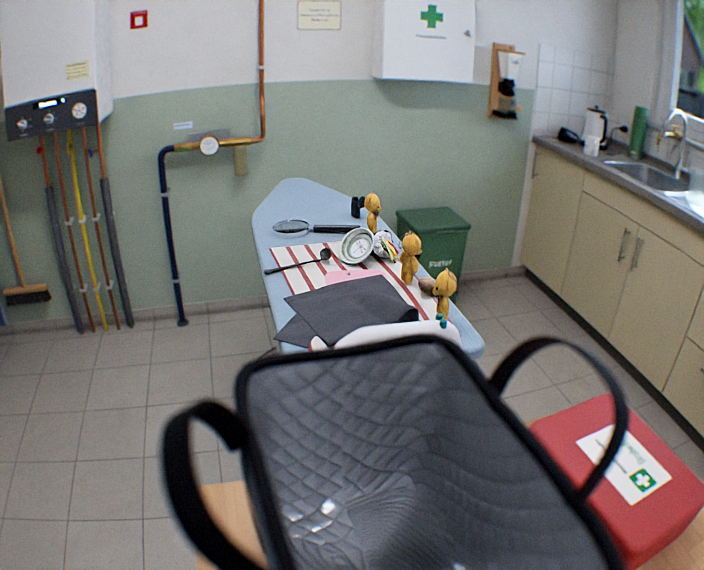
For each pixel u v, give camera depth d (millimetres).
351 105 2297
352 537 562
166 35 1900
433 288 928
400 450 598
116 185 2157
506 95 2361
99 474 1589
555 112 2582
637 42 2278
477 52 2315
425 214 2507
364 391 528
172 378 2126
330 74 2198
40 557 1204
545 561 350
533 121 2577
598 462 311
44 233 2142
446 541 547
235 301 2616
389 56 2069
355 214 1453
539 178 2690
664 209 1789
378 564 526
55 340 2309
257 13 1968
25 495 1421
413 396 551
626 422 324
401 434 585
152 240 2339
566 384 2132
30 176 1990
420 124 2432
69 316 2384
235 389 432
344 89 2250
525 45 2352
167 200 2190
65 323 2387
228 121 2177
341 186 2483
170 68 1980
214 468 1689
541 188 2686
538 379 2171
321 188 1698
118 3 1755
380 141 2423
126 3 1767
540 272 2803
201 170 2250
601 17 2359
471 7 2035
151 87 1995
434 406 547
